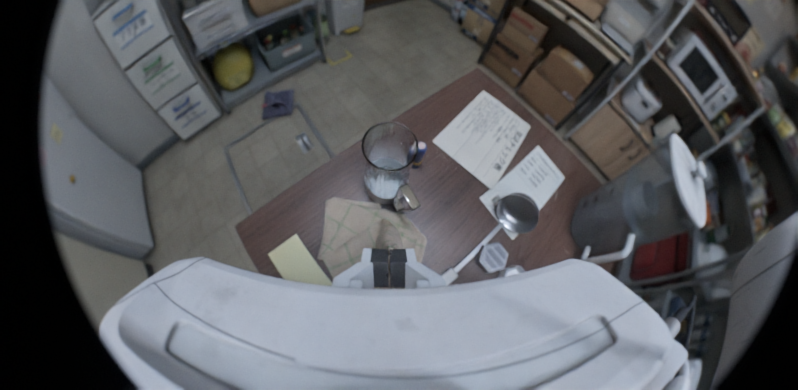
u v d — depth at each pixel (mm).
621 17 990
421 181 385
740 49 393
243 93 1162
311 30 1277
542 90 1476
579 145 1426
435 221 350
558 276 75
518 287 72
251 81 1134
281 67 1229
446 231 344
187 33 740
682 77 709
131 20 303
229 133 999
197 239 648
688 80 683
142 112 567
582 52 1461
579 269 76
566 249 355
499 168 429
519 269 306
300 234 290
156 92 574
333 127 1183
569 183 445
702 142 884
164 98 631
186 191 743
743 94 489
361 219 315
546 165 458
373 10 1939
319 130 1154
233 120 1048
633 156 1111
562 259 342
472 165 421
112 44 258
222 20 723
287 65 1362
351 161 378
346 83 1374
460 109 496
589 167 1415
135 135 561
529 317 55
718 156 771
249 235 263
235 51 948
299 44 1213
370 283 99
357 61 1505
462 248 332
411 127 443
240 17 794
